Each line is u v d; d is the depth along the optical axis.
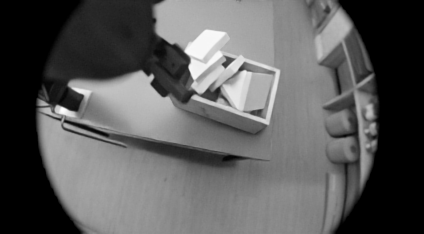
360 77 0.879
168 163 1.096
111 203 0.993
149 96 0.419
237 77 0.337
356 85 0.901
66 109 0.376
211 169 1.088
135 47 0.068
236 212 0.998
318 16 1.481
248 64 0.352
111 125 0.391
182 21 0.514
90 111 0.402
